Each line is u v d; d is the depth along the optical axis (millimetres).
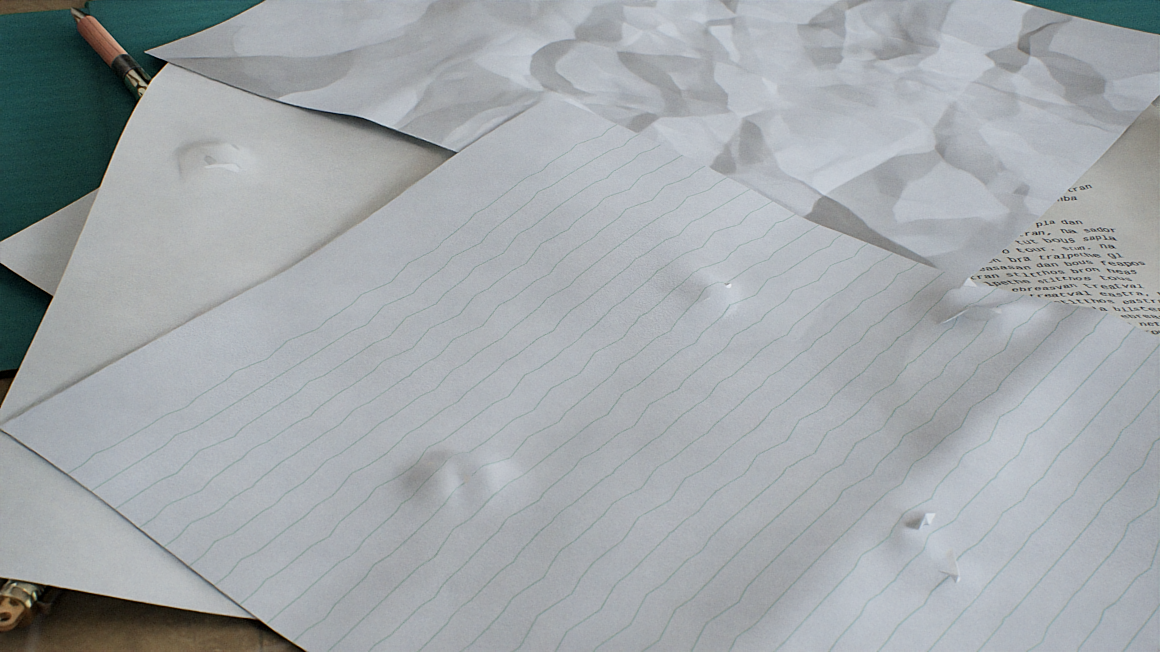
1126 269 599
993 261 599
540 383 540
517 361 547
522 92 659
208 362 541
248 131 640
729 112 667
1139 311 574
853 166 644
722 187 618
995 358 547
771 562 481
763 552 484
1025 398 530
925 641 467
